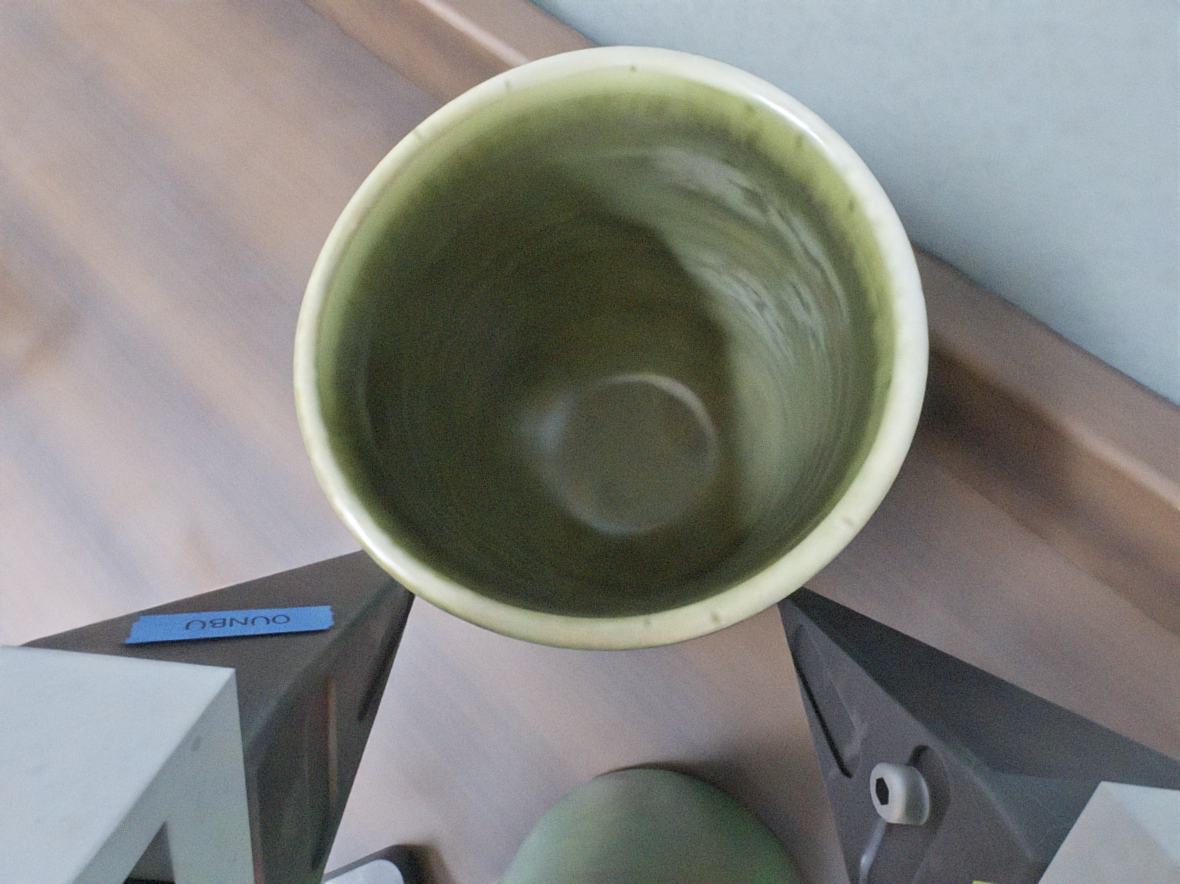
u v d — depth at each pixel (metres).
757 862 0.112
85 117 0.229
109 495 0.194
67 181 0.224
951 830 0.059
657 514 0.159
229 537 0.185
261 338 0.198
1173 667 0.143
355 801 0.163
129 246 0.214
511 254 0.118
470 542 0.101
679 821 0.117
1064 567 0.150
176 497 0.190
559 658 0.163
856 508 0.067
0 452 0.203
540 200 0.107
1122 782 0.058
